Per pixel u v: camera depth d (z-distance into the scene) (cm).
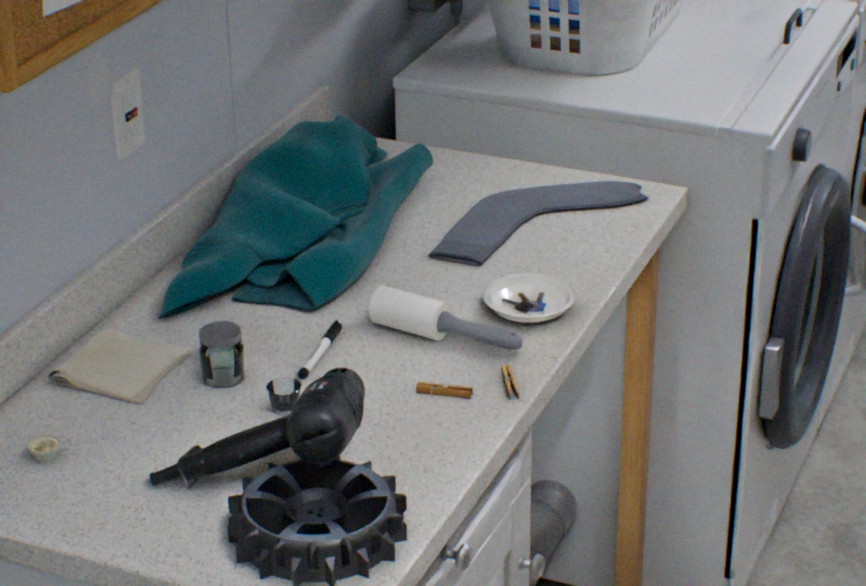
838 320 358.2
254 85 288.5
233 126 284.8
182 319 255.1
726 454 318.7
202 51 271.7
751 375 310.1
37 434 229.2
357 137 289.5
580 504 335.8
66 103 240.8
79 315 249.2
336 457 208.9
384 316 249.9
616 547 322.4
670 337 312.9
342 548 200.2
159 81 261.8
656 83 308.7
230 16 277.4
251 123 289.8
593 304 257.5
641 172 301.4
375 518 208.8
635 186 290.0
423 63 317.9
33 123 234.5
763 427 333.4
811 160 326.8
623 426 310.6
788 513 368.4
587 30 306.8
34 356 240.6
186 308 257.2
